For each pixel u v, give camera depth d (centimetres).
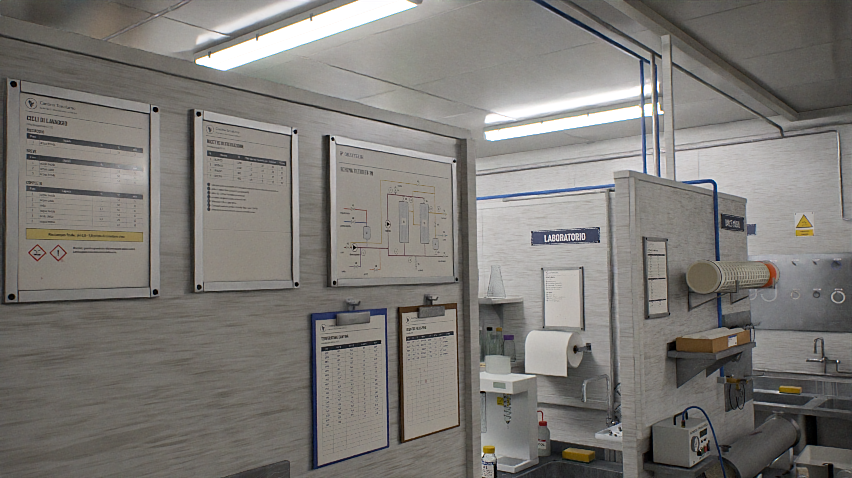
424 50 366.4
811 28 342.4
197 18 315.6
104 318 112.7
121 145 115.2
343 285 151.5
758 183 552.7
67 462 107.4
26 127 104.1
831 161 520.8
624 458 270.6
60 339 107.3
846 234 513.5
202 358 126.0
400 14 314.9
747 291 388.4
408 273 168.8
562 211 368.5
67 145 108.5
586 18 323.7
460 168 188.1
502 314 389.8
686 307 314.5
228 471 129.1
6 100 101.8
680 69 371.0
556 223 370.5
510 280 388.0
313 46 357.0
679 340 293.5
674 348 299.2
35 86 104.8
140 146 117.7
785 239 539.4
